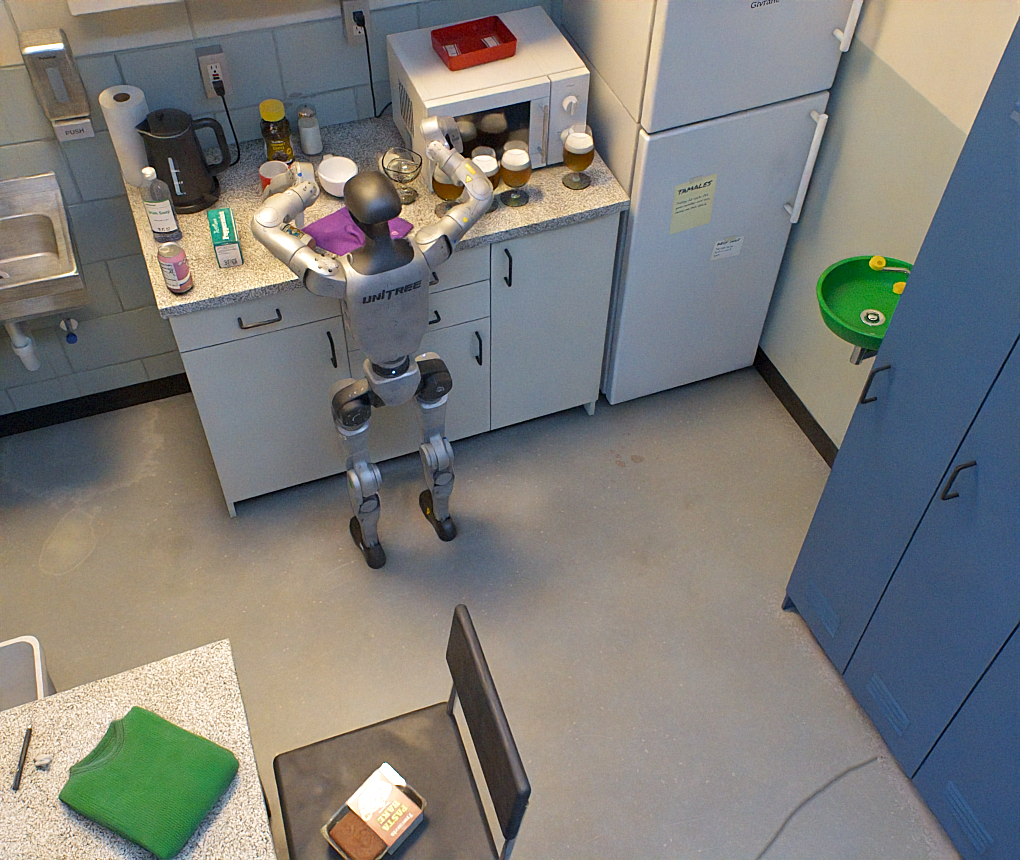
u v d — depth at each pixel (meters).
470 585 3.220
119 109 2.803
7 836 2.012
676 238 3.165
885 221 2.945
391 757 2.390
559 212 2.923
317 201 2.948
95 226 3.160
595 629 3.125
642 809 2.790
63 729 2.139
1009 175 1.904
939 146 2.689
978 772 2.464
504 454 3.554
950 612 2.386
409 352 2.663
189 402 3.700
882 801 2.816
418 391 2.797
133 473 3.499
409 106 2.934
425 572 3.250
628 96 2.896
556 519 3.380
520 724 2.935
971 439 2.165
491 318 3.127
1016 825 2.395
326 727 2.930
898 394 2.344
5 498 3.434
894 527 2.492
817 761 2.879
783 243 3.353
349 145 3.116
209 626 3.132
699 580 3.236
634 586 3.221
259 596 3.196
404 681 3.016
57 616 3.159
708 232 3.196
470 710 2.166
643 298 3.302
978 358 2.086
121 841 2.001
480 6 3.090
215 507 3.410
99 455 3.547
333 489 3.456
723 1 2.642
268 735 2.917
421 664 3.050
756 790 2.826
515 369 3.327
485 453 3.556
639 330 3.405
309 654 3.072
